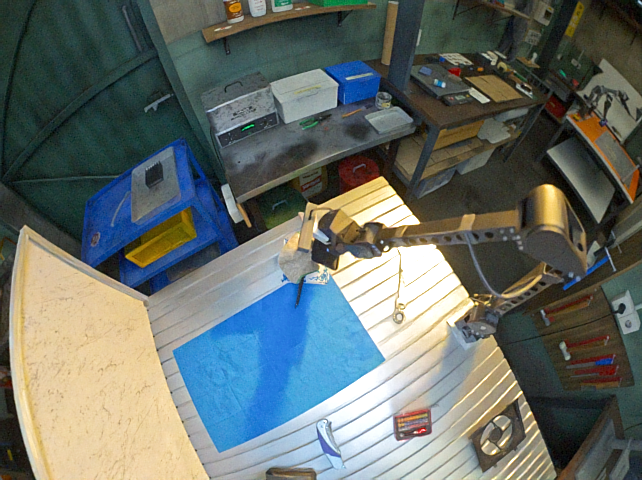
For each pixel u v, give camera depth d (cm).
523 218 29.3
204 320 73.7
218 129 94.7
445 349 68.5
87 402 29.8
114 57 72.4
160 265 116.7
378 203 91.9
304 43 103.3
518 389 60.0
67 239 123.4
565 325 81.5
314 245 68.6
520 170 205.0
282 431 59.8
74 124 81.9
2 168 53.6
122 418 37.4
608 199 166.3
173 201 91.8
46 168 83.7
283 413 62.2
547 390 100.4
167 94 109.9
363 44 116.8
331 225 58.0
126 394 43.7
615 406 45.4
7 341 54.3
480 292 155.2
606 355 56.2
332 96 109.0
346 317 73.9
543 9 101.4
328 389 65.2
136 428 39.8
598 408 55.7
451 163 157.6
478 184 195.0
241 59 96.1
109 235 88.8
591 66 141.7
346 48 115.6
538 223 24.2
